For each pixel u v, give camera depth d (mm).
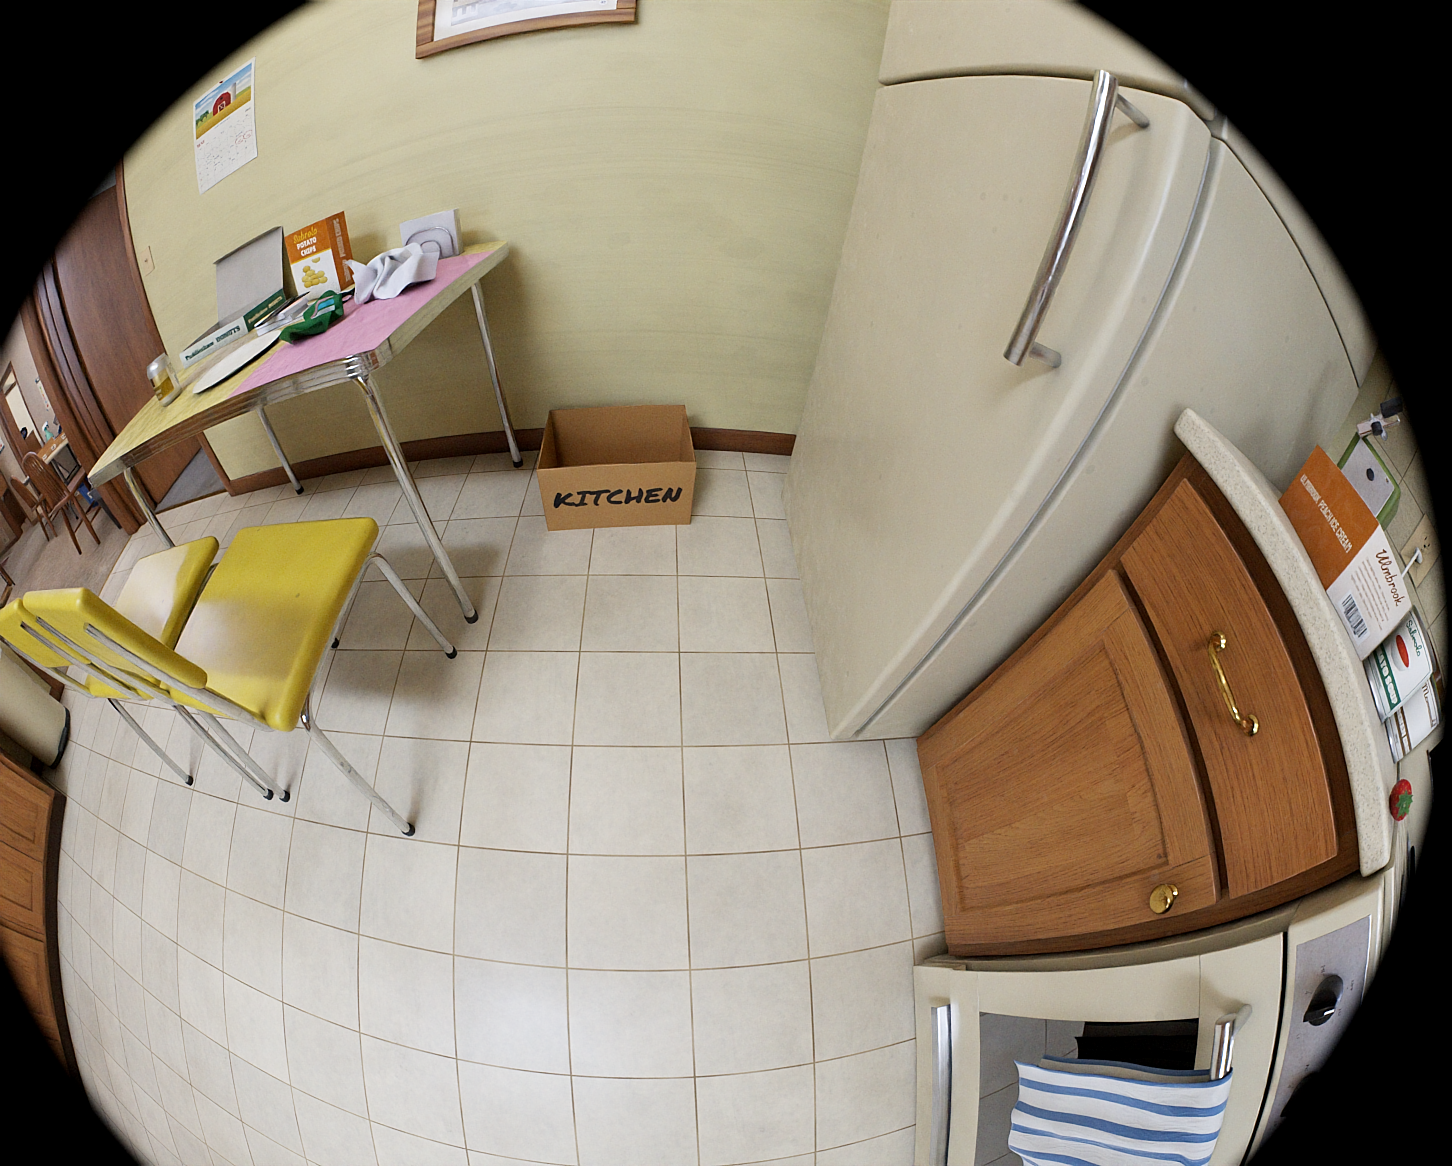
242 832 753
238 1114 322
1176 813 293
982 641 658
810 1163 529
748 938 802
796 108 573
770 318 1133
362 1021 604
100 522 1313
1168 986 204
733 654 1126
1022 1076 303
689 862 875
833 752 1015
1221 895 209
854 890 858
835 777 985
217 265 545
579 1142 542
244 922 640
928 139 340
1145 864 325
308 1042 535
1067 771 480
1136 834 346
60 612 153
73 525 1316
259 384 439
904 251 516
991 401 420
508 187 730
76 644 243
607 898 825
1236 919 185
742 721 1040
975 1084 428
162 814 700
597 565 1237
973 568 511
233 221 464
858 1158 528
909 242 494
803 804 950
